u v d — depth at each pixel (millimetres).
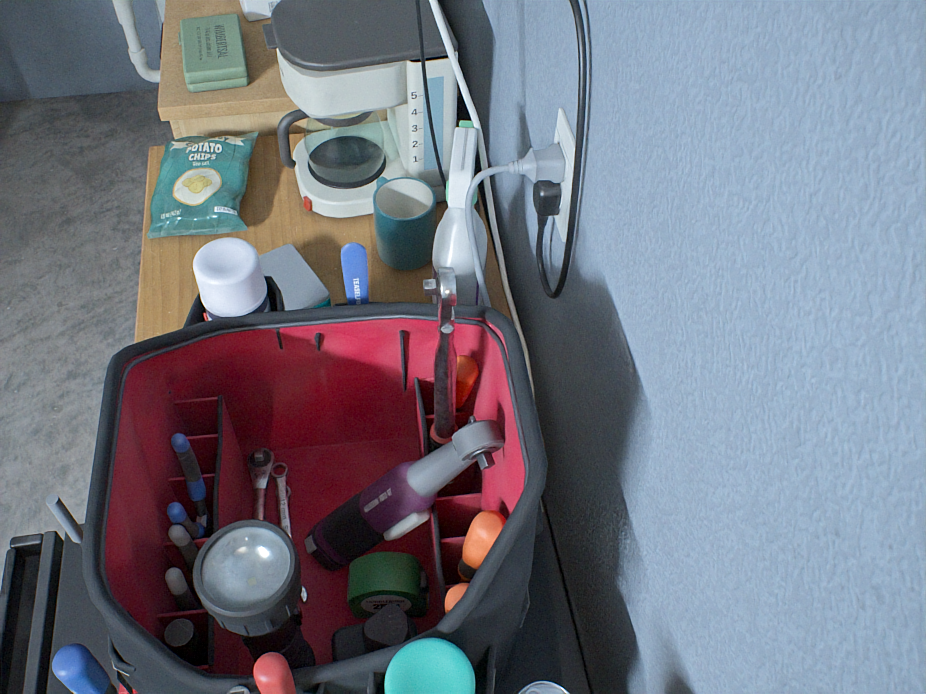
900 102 353
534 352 1132
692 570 650
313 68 1049
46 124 2670
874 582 412
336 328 887
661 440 685
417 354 930
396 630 770
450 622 625
